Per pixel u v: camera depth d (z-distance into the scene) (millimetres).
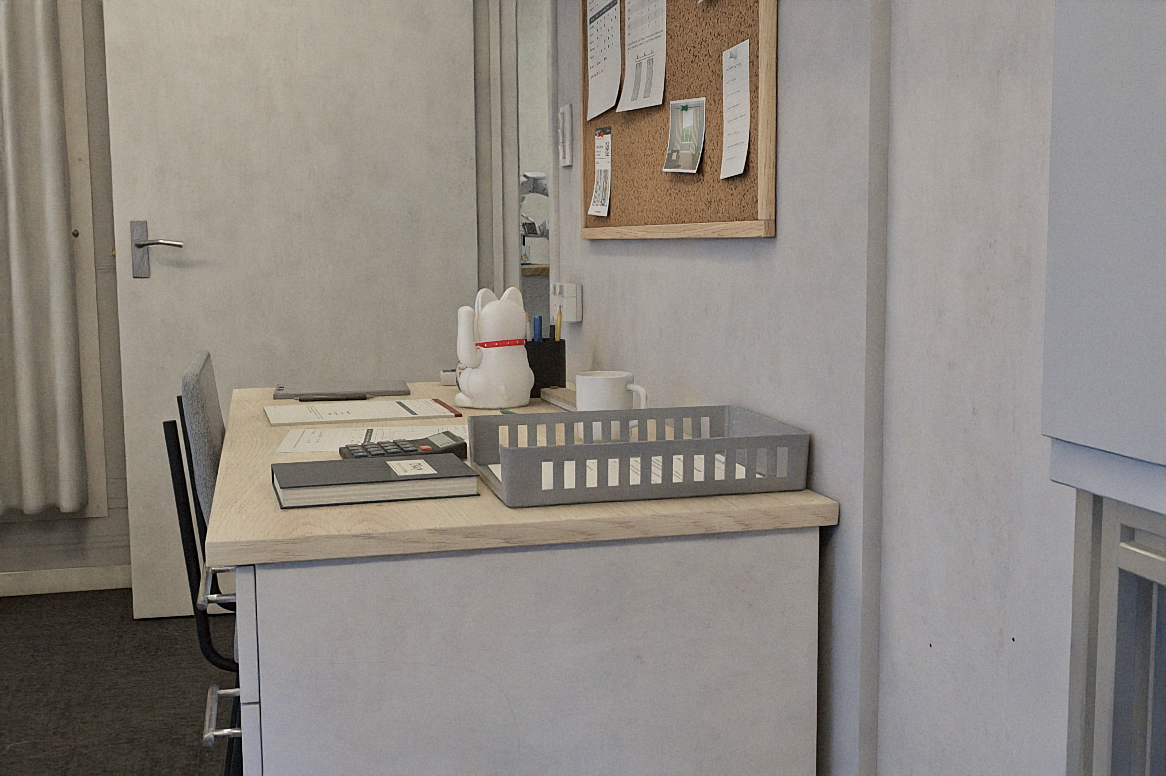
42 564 3739
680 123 1780
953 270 1155
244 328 3423
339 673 1252
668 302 1900
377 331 3490
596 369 2327
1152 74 608
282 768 1249
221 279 3398
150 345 3383
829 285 1359
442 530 1251
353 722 1261
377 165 3441
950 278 1160
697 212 1727
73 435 3530
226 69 3342
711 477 1382
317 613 1241
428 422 1973
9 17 3383
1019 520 1067
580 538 1286
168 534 3446
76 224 3652
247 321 3423
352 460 1496
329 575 1239
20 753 2567
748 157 1541
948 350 1168
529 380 2152
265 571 1224
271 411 2080
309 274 3439
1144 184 616
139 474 3414
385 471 1422
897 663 1286
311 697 1248
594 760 1326
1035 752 1057
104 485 3748
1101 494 667
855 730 1337
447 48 3442
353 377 3492
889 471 1287
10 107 3396
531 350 2258
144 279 3362
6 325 3525
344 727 1259
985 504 1117
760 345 1554
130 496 3416
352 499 1364
